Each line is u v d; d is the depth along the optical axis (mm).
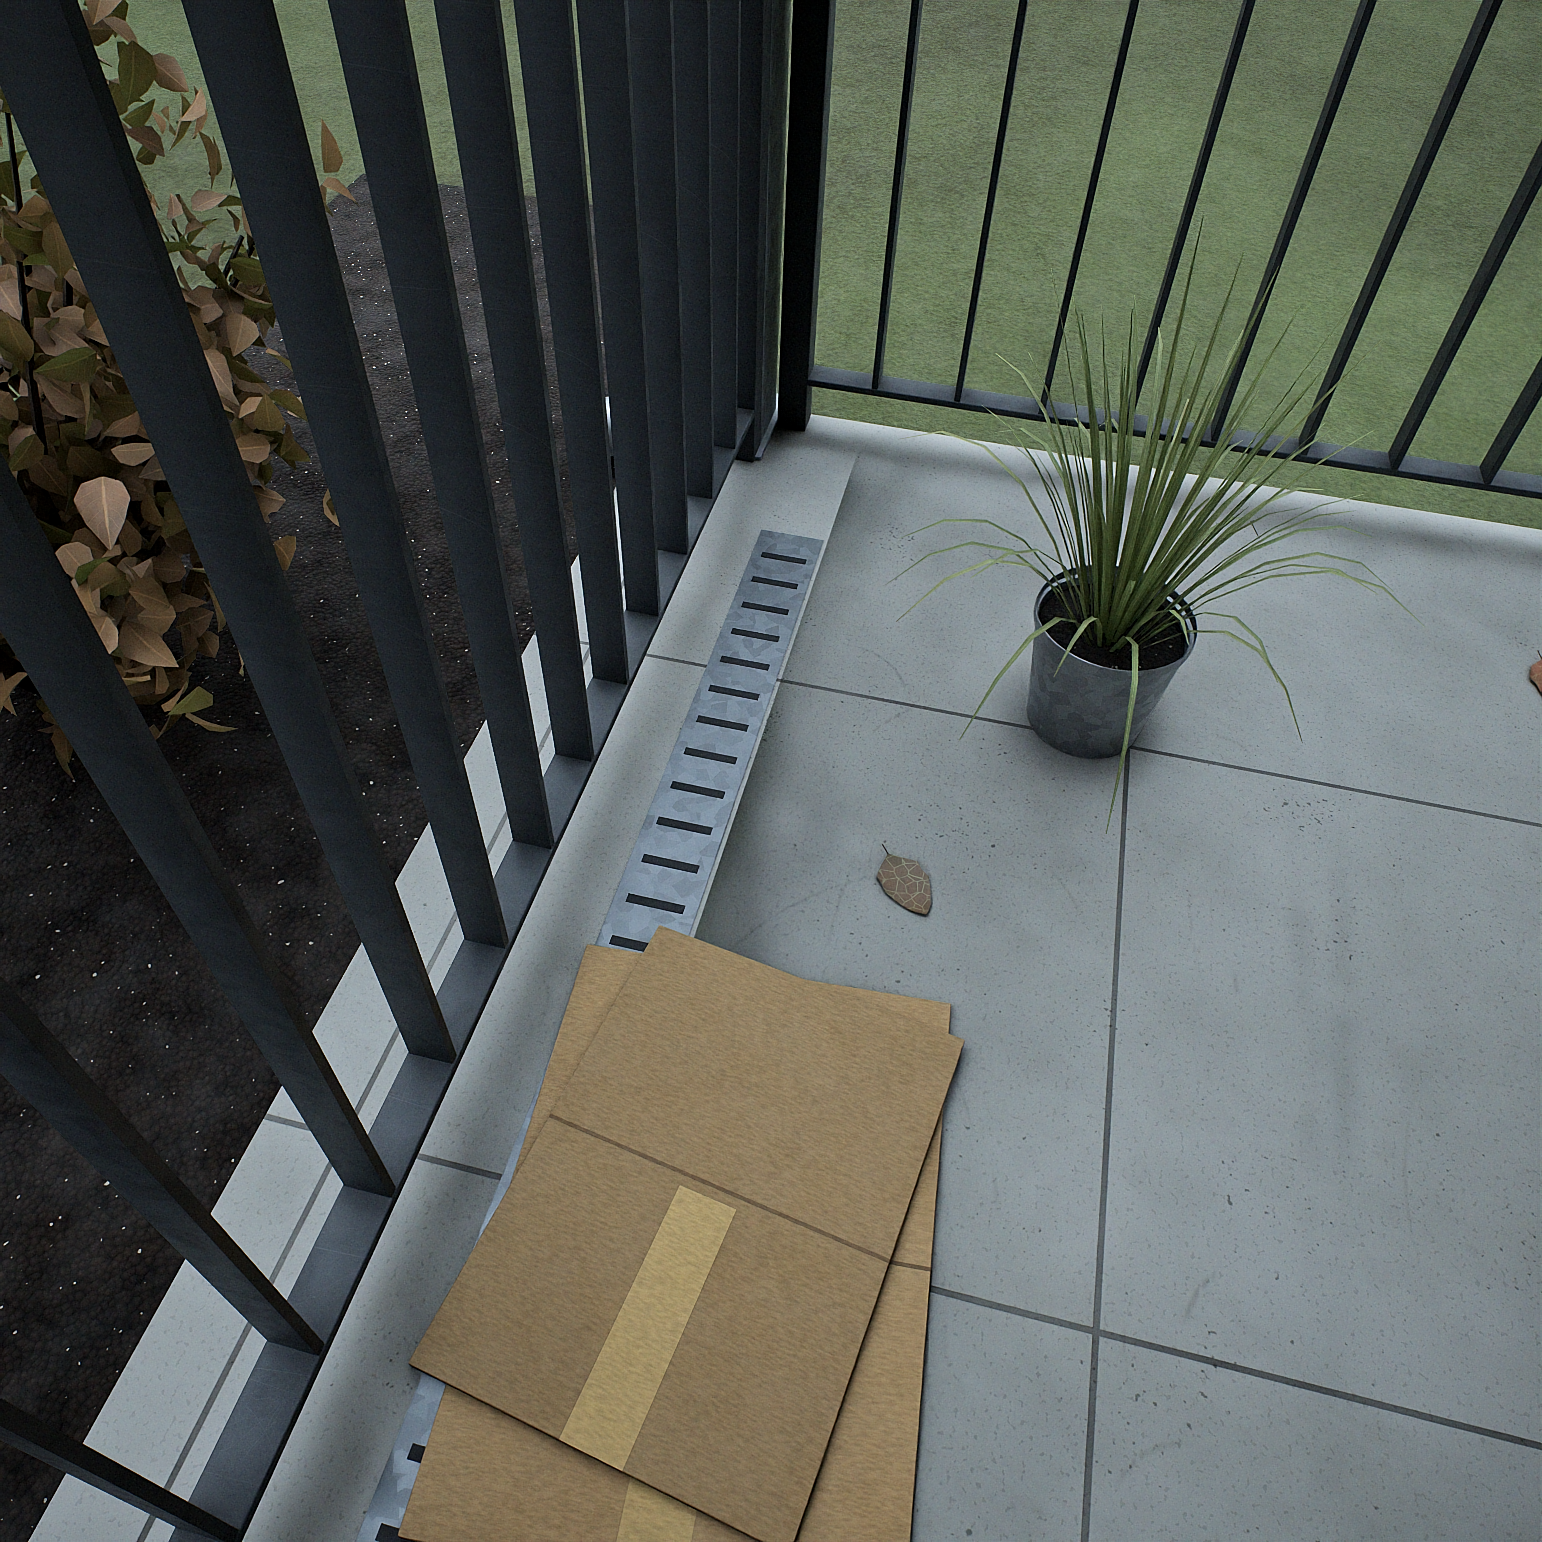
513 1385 819
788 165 1375
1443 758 1255
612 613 1115
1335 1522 789
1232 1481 804
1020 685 1311
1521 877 1152
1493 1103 993
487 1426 808
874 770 1222
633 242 953
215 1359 838
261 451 845
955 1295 880
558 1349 835
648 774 1211
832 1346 841
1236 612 1403
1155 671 1121
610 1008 1024
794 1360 834
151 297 446
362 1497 784
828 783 1209
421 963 808
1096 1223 918
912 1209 914
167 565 1090
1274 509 1541
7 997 433
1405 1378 849
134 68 798
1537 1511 796
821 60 1285
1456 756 1257
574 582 1408
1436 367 1382
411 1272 880
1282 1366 853
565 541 924
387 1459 799
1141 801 1204
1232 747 1257
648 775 1210
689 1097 964
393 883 739
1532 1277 899
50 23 376
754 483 1549
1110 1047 1019
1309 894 1132
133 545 957
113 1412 814
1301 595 1427
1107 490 1087
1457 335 1336
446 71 677
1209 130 1246
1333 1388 844
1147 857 1157
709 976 1039
